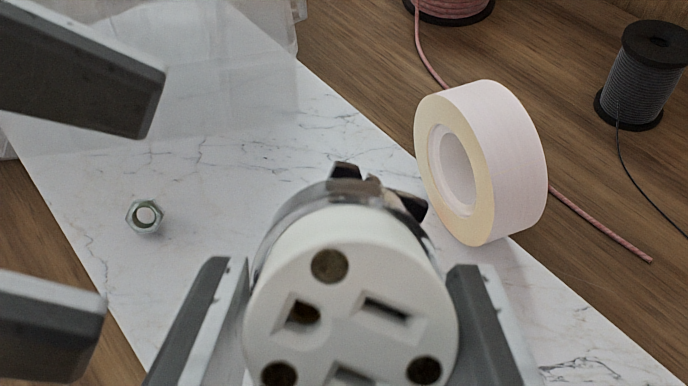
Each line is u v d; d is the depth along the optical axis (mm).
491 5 457
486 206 269
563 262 310
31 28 112
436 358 92
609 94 370
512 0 469
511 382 82
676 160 356
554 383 267
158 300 296
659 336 282
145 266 309
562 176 348
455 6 437
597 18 452
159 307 294
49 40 114
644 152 361
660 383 267
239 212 332
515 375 83
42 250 317
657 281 302
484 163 258
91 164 356
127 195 341
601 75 408
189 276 305
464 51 427
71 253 316
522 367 85
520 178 261
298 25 449
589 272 306
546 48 428
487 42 433
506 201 263
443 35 439
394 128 376
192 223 327
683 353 277
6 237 323
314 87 401
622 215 329
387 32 442
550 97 394
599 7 462
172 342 88
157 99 127
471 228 292
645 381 267
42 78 120
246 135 372
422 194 339
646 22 355
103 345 281
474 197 307
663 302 294
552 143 366
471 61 419
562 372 270
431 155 318
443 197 317
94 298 92
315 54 426
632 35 346
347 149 363
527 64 416
